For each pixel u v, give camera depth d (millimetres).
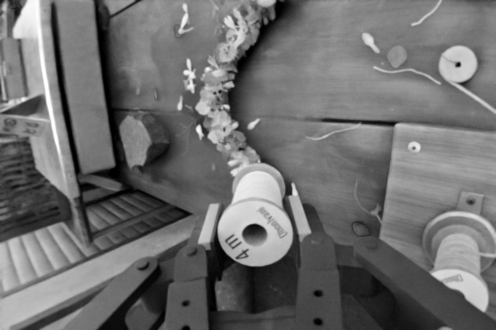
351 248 100
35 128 424
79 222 873
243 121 291
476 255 133
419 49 168
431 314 64
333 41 206
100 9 431
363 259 89
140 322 97
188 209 411
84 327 74
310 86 230
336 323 61
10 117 359
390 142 197
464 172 153
